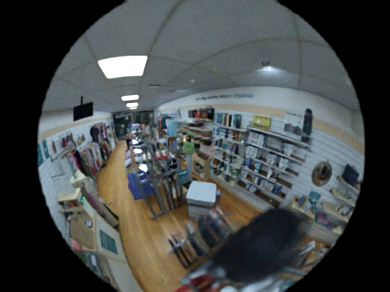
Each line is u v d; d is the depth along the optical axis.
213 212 0.856
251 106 1.565
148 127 8.148
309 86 0.487
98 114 2.900
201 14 0.146
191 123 3.048
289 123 1.016
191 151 2.355
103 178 2.207
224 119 1.952
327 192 0.432
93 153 1.900
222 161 2.336
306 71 0.299
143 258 0.620
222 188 2.639
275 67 0.568
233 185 2.123
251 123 1.670
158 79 1.333
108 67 0.431
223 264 0.152
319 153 0.668
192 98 3.034
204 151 3.067
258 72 0.840
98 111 2.856
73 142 0.908
